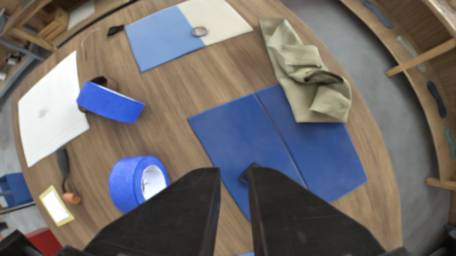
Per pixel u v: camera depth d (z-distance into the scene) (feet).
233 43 1.047
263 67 1.019
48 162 1.085
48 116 1.118
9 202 2.514
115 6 3.428
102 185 1.029
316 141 0.959
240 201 0.958
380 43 3.532
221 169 0.981
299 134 0.969
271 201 0.192
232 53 1.040
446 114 2.387
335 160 0.939
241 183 0.968
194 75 1.044
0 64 3.552
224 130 1.000
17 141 1.151
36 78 1.188
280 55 0.913
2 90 3.707
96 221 1.011
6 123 4.351
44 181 1.078
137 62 1.078
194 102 1.029
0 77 3.363
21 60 3.591
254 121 0.992
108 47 1.122
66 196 0.948
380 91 3.443
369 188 0.902
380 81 3.461
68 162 1.066
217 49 1.050
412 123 3.285
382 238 0.836
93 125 1.069
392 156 3.281
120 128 1.050
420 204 2.993
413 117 3.294
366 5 2.836
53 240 2.882
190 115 1.024
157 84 1.056
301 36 1.021
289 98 0.939
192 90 1.036
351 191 0.908
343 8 3.702
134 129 1.042
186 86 1.041
